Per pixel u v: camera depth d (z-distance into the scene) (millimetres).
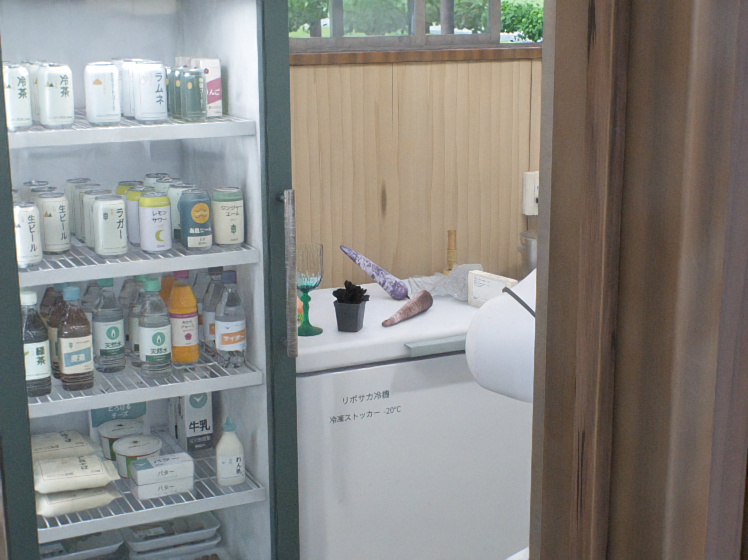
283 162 2386
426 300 2871
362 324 2741
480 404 2820
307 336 2681
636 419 660
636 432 661
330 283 3239
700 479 650
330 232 3207
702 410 641
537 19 48102
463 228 3386
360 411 2681
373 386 2683
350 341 2642
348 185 3202
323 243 3205
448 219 3359
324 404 2637
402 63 3197
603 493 687
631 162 640
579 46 671
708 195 612
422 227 3327
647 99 623
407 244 3318
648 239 634
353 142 3182
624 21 627
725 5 592
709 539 677
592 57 642
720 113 604
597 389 670
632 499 671
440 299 3005
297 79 3077
